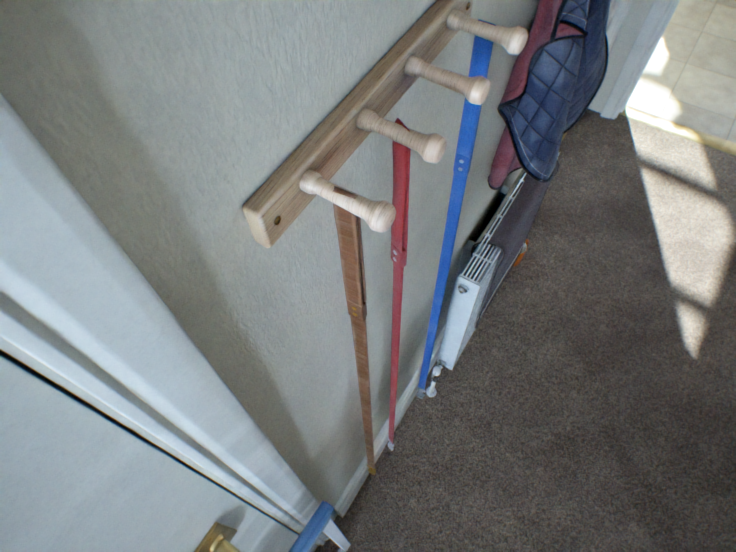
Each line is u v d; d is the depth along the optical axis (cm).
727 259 205.6
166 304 35.6
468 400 178.4
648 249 208.9
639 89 257.9
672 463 166.4
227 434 50.9
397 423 170.5
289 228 46.1
